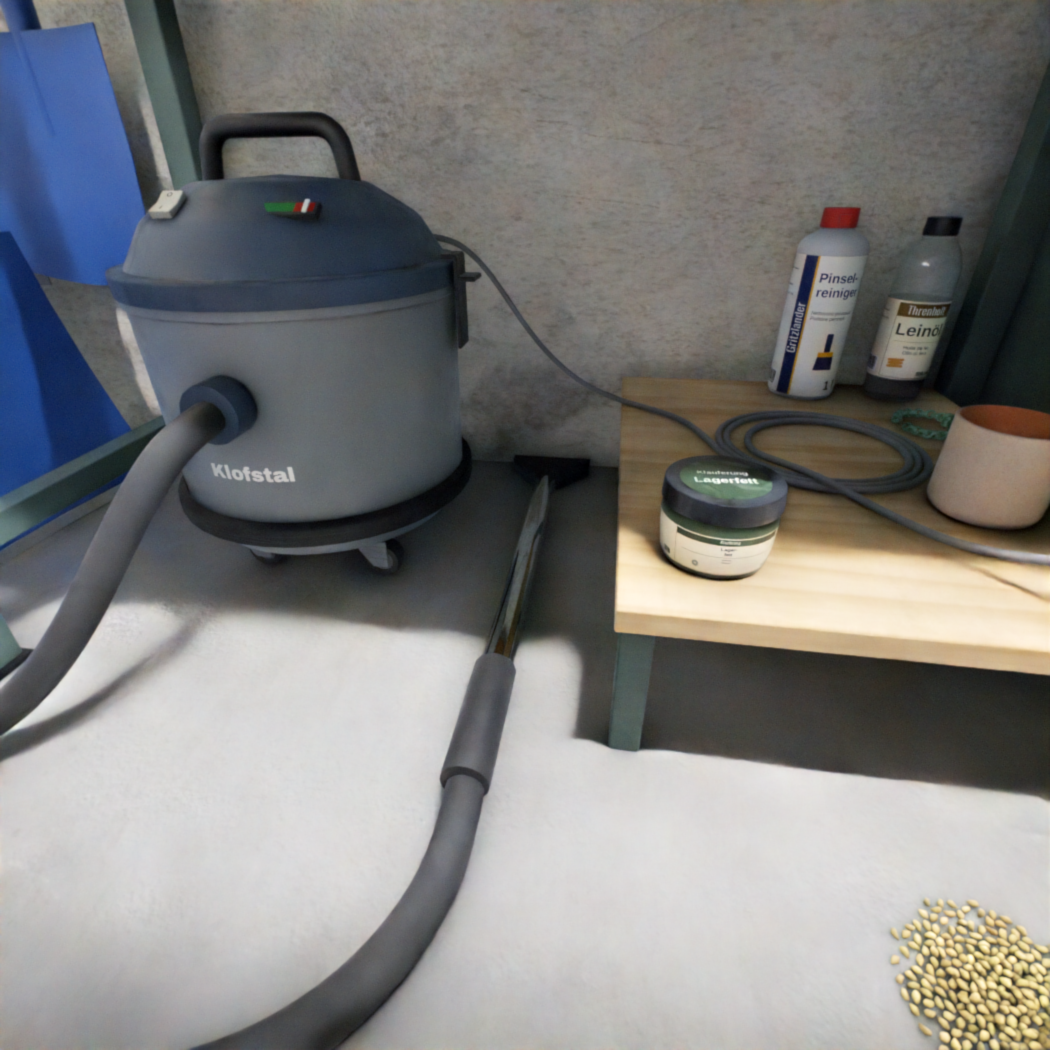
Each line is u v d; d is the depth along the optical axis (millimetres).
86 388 855
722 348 838
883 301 779
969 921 365
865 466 575
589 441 944
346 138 547
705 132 716
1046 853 404
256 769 469
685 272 798
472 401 939
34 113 755
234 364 505
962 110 667
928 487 505
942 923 365
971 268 740
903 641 363
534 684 545
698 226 771
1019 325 684
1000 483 446
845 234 660
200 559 733
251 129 551
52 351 820
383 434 575
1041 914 371
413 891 360
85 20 766
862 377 829
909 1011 329
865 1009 330
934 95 664
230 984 344
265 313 481
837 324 694
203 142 563
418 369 577
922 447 614
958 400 753
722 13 662
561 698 530
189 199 506
